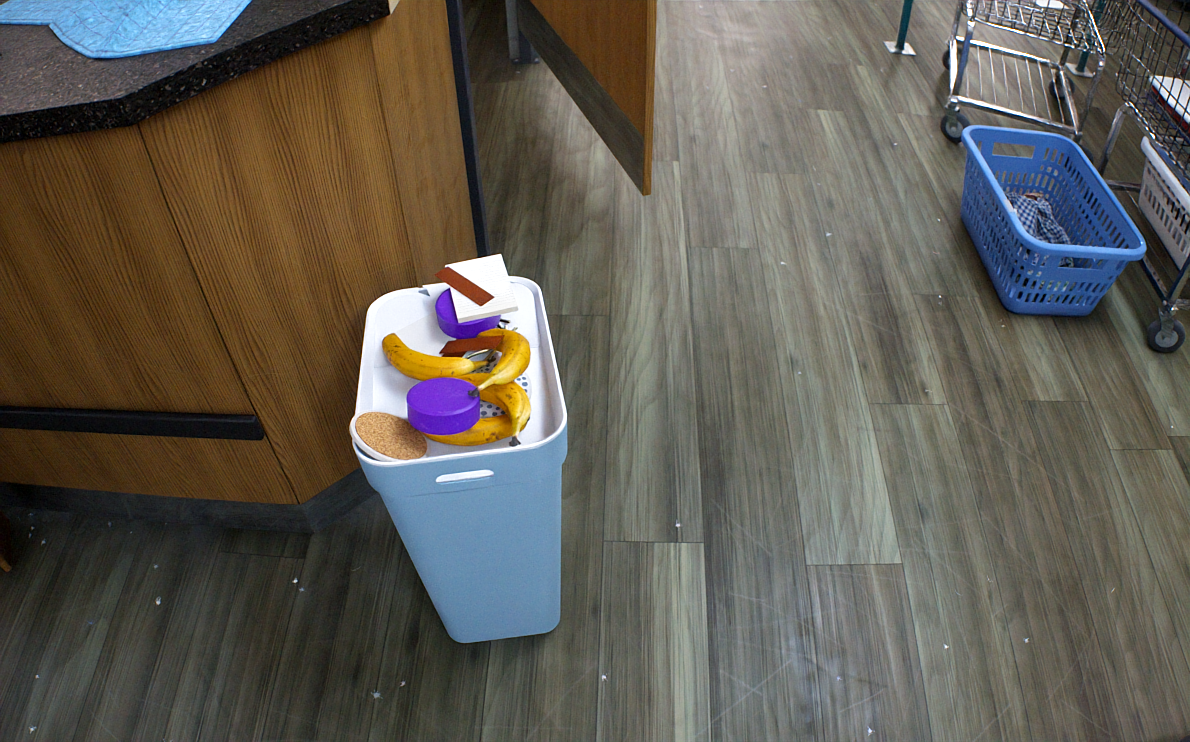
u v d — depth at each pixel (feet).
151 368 3.830
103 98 2.602
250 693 4.190
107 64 2.815
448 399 3.154
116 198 3.059
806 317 6.077
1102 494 4.899
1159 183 5.849
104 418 4.071
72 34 3.071
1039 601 4.418
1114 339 5.870
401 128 3.883
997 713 3.982
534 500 3.348
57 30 3.101
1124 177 7.473
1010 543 4.702
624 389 5.639
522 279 3.918
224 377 3.853
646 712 4.127
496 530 3.489
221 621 4.487
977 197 6.395
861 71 8.812
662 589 4.617
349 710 4.142
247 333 3.736
